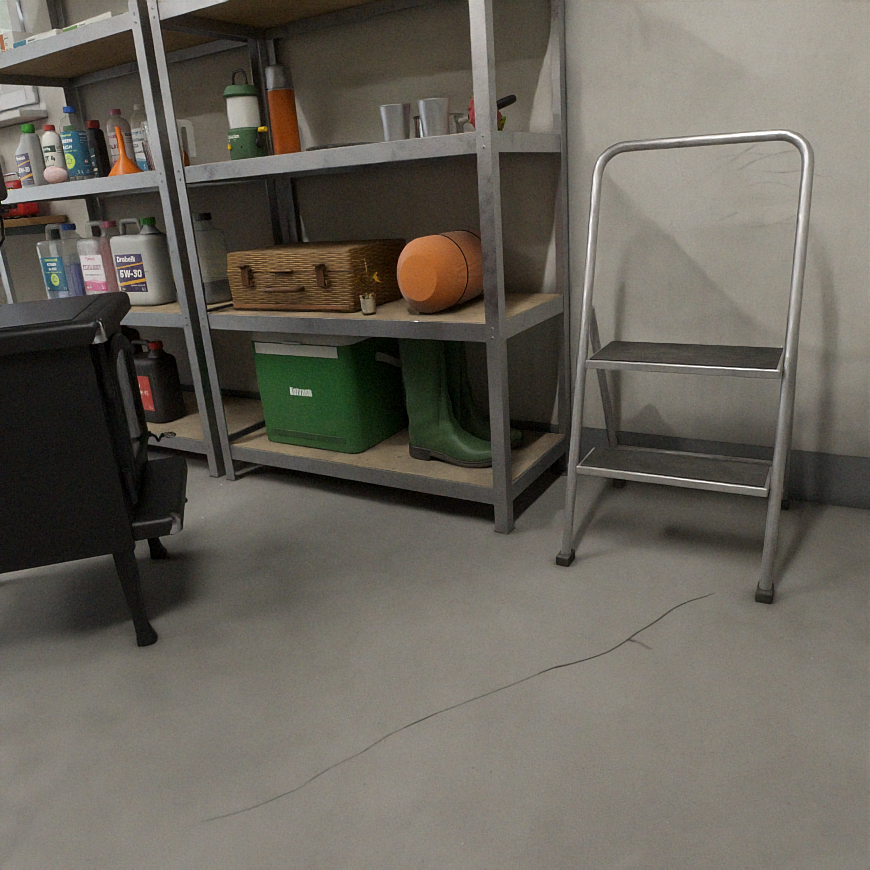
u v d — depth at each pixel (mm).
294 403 2187
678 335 1931
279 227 2506
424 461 2040
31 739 1235
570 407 2160
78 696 1340
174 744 1204
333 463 2084
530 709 1228
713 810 1001
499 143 1583
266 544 1886
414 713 1239
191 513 2108
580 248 1992
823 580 1531
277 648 1447
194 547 1898
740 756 1091
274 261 2044
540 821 1008
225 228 2635
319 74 2233
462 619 1499
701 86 1713
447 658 1378
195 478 2374
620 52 1780
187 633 1518
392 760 1139
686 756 1100
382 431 2217
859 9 1509
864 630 1357
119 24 1973
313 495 2171
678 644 1365
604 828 988
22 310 1462
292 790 1094
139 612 1470
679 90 1740
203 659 1427
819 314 1740
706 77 1701
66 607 1650
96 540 1391
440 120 1662
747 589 1523
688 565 1634
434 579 1659
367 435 2151
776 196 1707
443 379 1967
